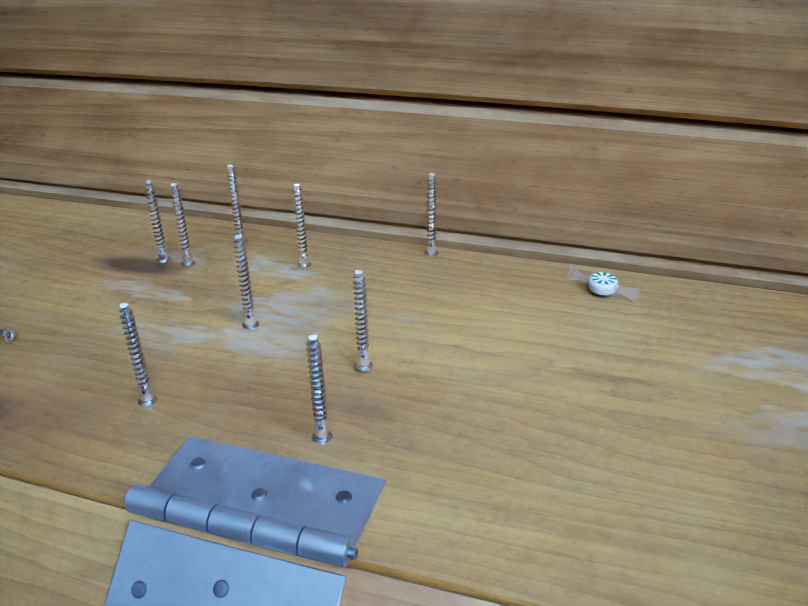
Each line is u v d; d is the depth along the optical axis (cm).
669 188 49.8
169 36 55.3
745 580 28.8
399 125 53.4
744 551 30.0
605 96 48.1
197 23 54.1
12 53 60.3
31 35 58.8
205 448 35.5
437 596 28.9
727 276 51.7
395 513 32.2
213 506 31.2
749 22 43.4
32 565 32.8
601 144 49.7
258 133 57.2
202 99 57.1
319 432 35.8
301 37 52.3
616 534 30.9
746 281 51.4
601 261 54.0
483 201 54.4
